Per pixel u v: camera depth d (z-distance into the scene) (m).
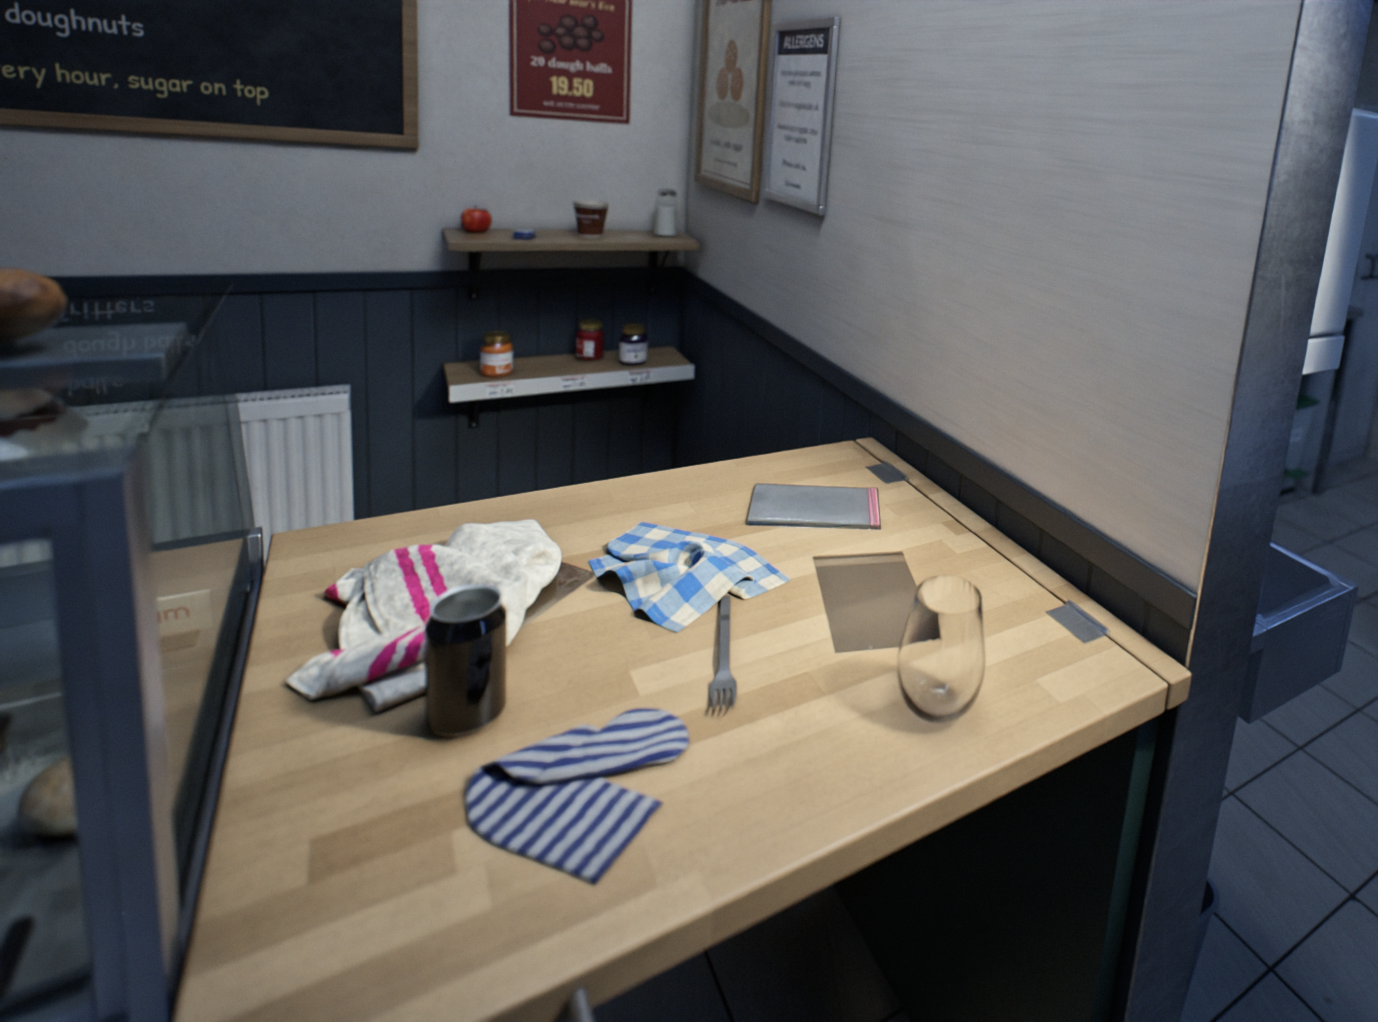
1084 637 0.971
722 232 2.158
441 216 2.048
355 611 0.855
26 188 1.624
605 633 0.889
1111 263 1.028
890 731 0.791
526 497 1.161
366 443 2.055
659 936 0.578
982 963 1.206
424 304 2.067
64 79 1.615
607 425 2.401
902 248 1.430
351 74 1.876
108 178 1.689
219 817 0.628
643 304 2.390
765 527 1.149
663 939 0.580
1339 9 0.843
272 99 1.804
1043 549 1.144
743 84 1.995
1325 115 0.868
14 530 0.449
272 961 0.532
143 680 0.479
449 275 2.078
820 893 1.585
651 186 2.333
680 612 0.932
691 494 1.222
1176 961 1.071
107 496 0.452
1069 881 1.049
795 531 1.147
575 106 2.173
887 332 1.477
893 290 1.457
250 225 1.836
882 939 1.447
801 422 1.781
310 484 1.920
